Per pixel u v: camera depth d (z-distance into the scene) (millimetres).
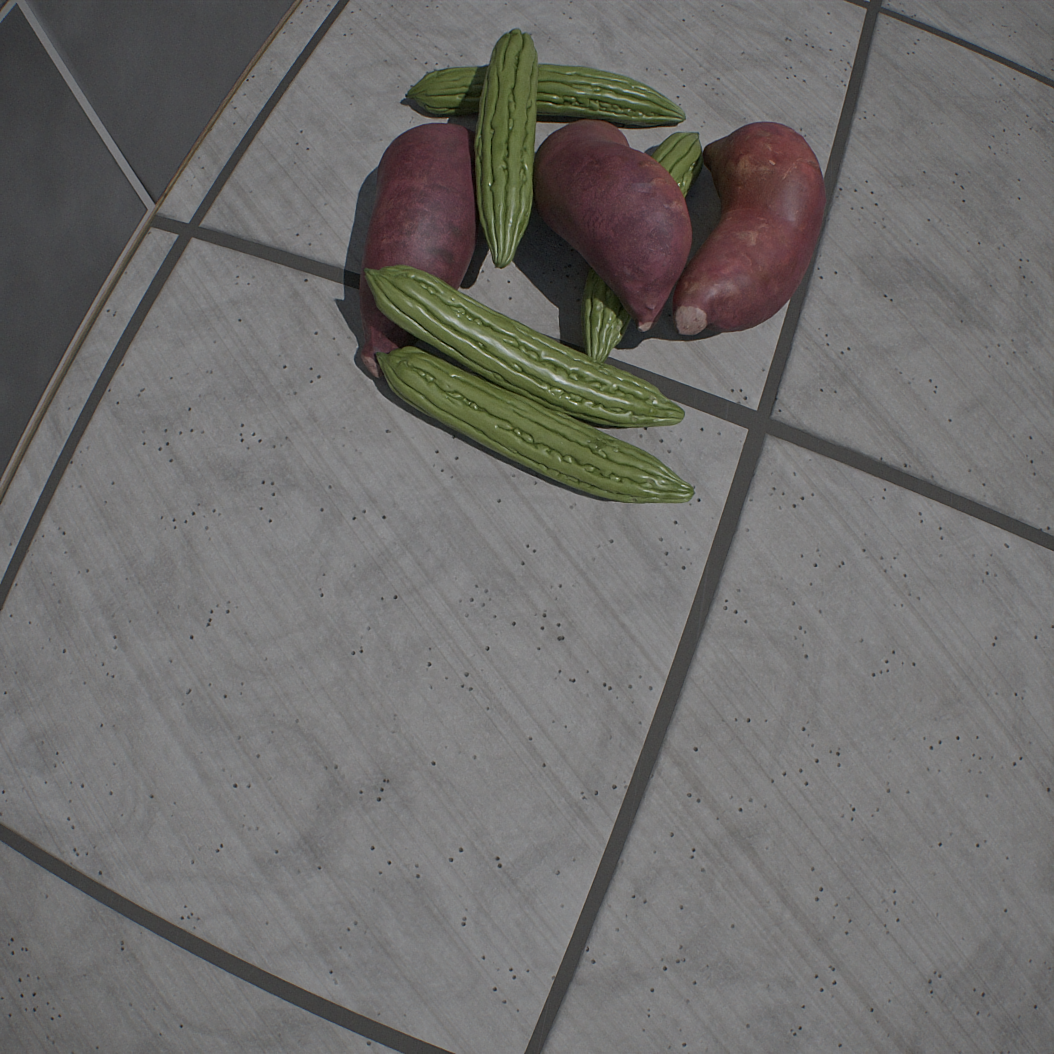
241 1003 416
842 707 455
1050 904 421
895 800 440
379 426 501
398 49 579
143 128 494
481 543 482
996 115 565
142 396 508
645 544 481
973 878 427
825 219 538
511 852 438
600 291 479
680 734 452
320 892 432
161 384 510
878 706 454
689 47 577
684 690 459
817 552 478
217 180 552
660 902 429
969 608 468
